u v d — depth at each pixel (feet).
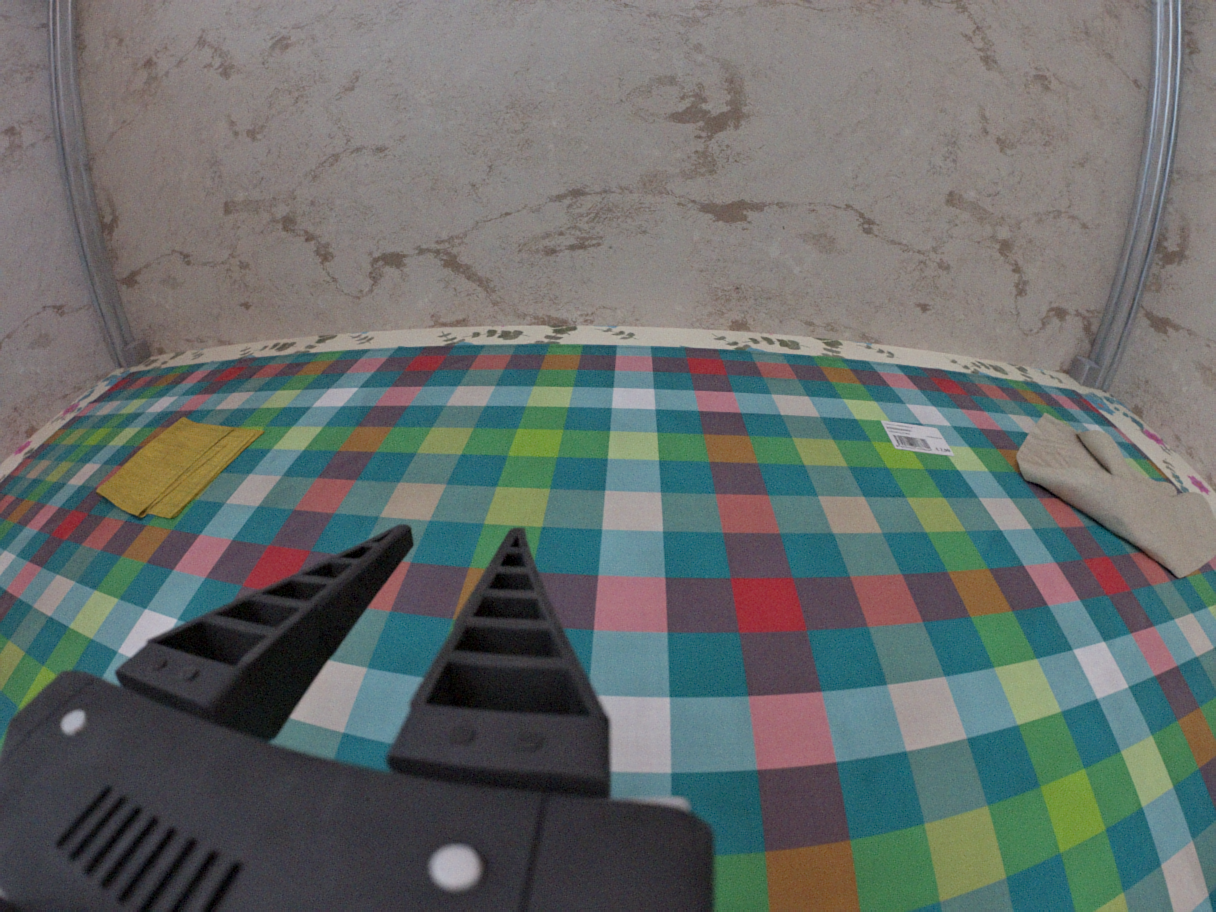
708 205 1.593
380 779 0.169
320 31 1.175
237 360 1.800
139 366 1.917
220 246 1.685
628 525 0.983
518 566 0.465
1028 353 1.763
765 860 0.466
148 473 1.092
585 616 0.802
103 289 1.661
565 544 0.940
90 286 1.614
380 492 1.064
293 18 1.121
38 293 1.287
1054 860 0.351
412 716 0.229
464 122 1.441
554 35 1.248
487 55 1.291
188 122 1.313
